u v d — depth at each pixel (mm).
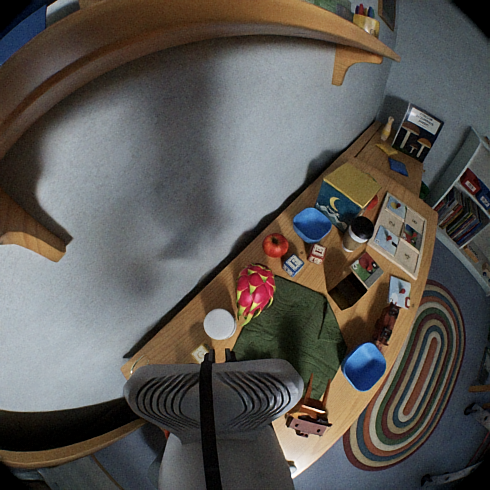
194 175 267
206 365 78
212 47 141
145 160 192
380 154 748
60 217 143
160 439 591
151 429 620
